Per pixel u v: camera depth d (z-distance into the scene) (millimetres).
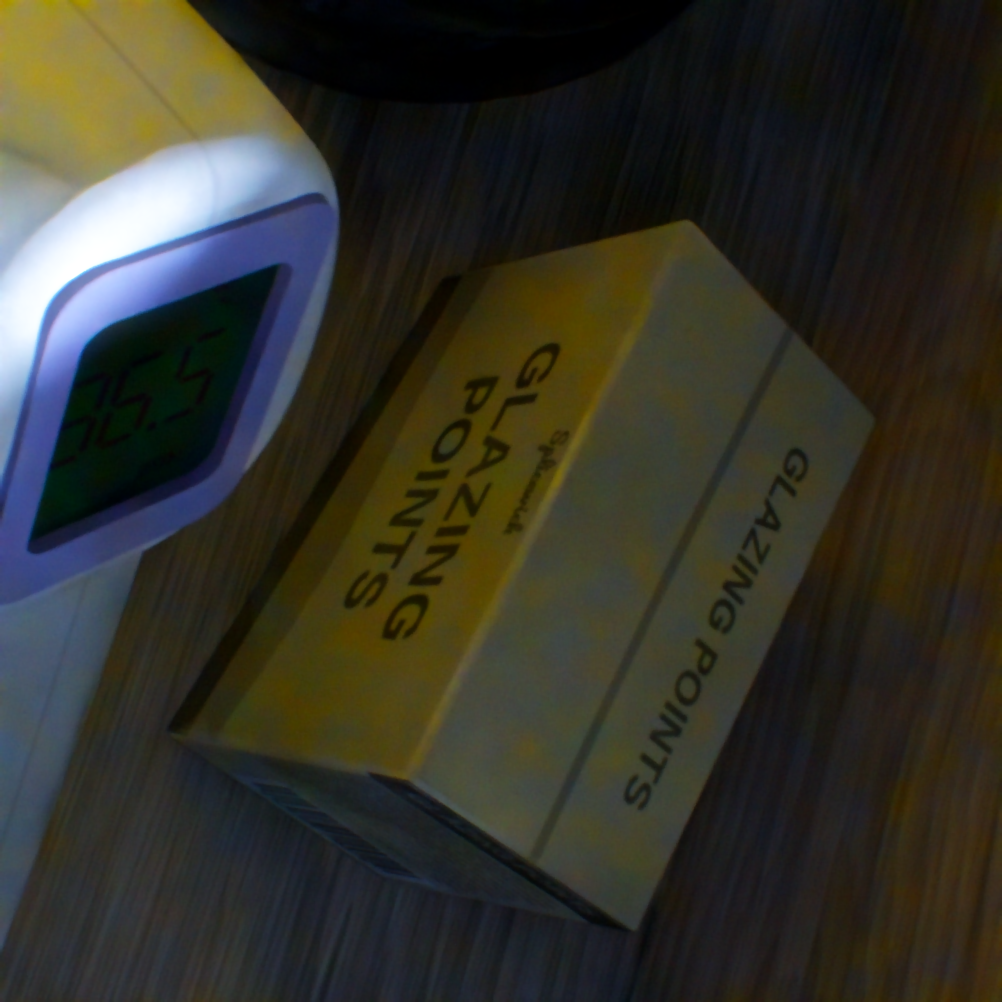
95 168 146
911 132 390
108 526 176
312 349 316
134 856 298
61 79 150
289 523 314
